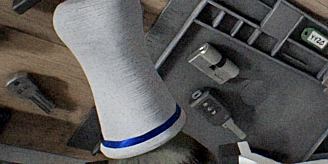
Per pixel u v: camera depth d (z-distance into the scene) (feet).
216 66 1.823
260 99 2.071
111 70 0.627
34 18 1.464
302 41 2.022
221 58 1.806
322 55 2.098
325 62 2.150
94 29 0.597
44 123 1.652
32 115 1.616
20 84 1.504
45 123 1.653
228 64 1.831
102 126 0.656
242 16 1.792
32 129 1.641
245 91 2.007
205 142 2.041
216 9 1.744
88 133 1.743
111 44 0.615
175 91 1.836
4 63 1.487
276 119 2.180
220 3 1.735
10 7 1.416
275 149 2.278
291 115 2.215
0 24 1.426
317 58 2.114
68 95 1.643
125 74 0.635
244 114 2.069
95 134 1.760
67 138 1.723
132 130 0.643
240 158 0.707
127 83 0.638
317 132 2.365
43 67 1.553
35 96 1.548
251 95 2.034
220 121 1.952
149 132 0.648
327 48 2.113
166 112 0.674
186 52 1.773
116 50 0.621
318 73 2.156
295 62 2.062
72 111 1.680
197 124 1.970
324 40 2.071
